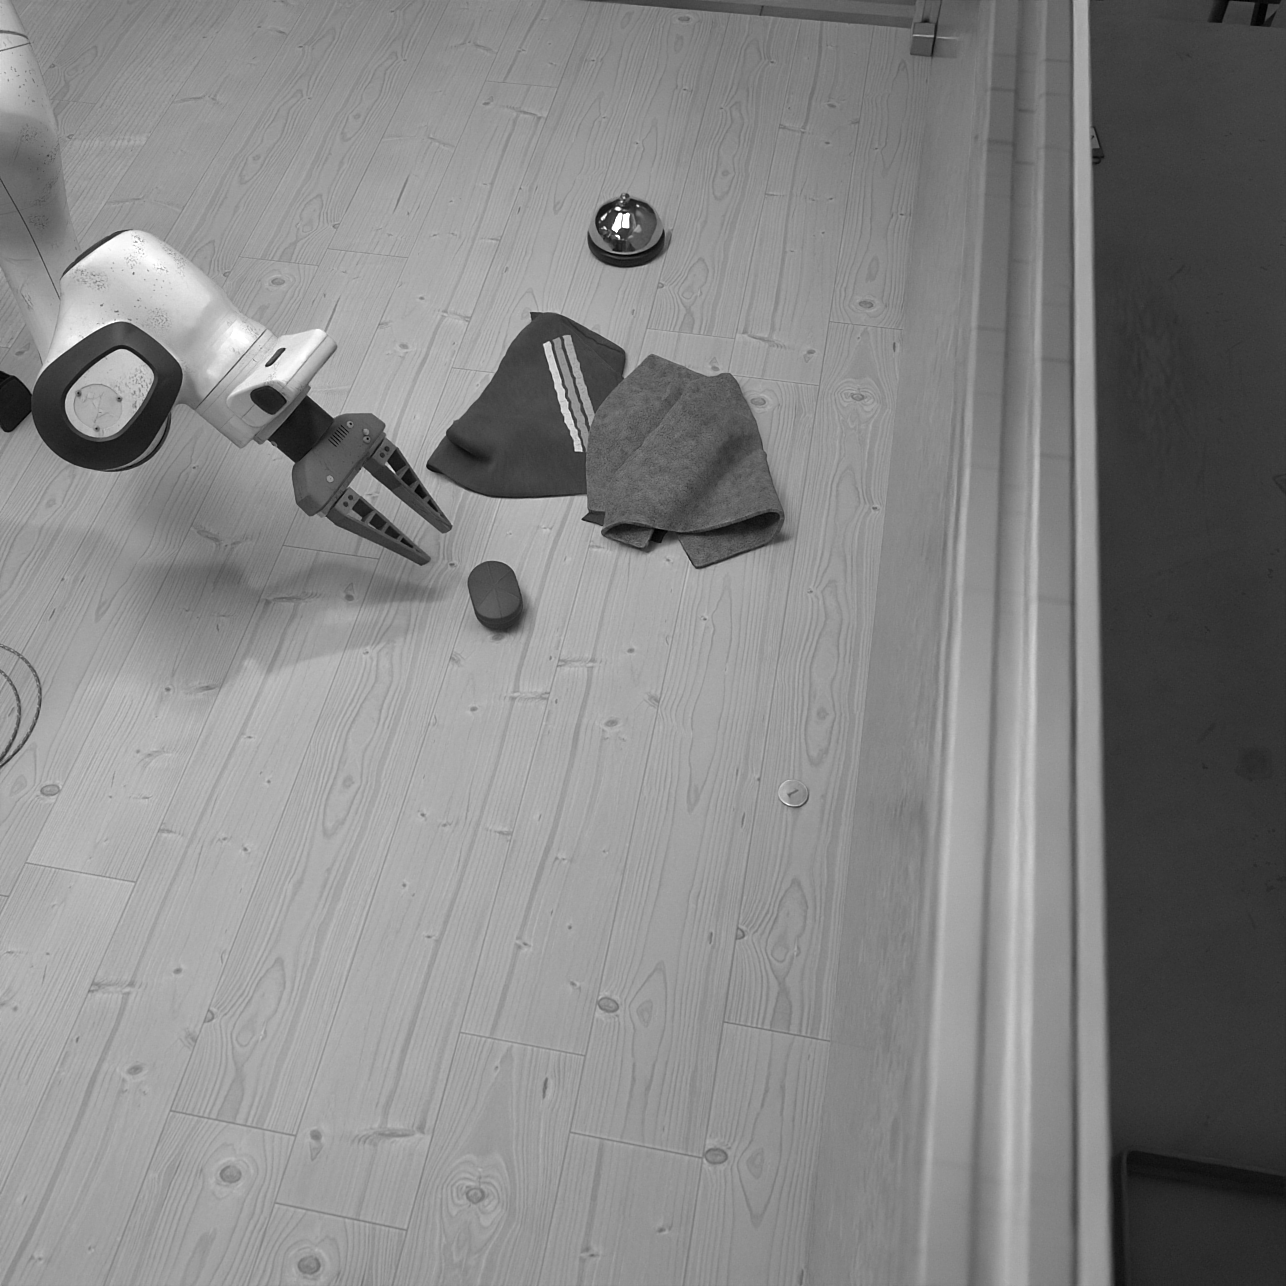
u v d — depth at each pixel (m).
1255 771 0.813
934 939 0.272
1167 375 1.012
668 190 1.448
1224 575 0.900
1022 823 0.289
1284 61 1.248
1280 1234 0.658
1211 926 0.756
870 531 1.165
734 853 0.989
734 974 0.935
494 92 1.562
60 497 1.208
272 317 1.342
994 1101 0.258
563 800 1.018
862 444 1.225
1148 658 0.863
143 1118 0.886
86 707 1.075
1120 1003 0.731
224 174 1.481
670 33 1.627
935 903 0.277
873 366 1.284
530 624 1.114
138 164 1.495
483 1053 0.906
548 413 1.249
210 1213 0.850
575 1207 0.848
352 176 1.474
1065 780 0.291
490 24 1.647
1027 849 0.282
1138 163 1.163
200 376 0.972
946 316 0.819
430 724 1.059
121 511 1.196
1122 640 0.871
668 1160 0.863
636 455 1.177
